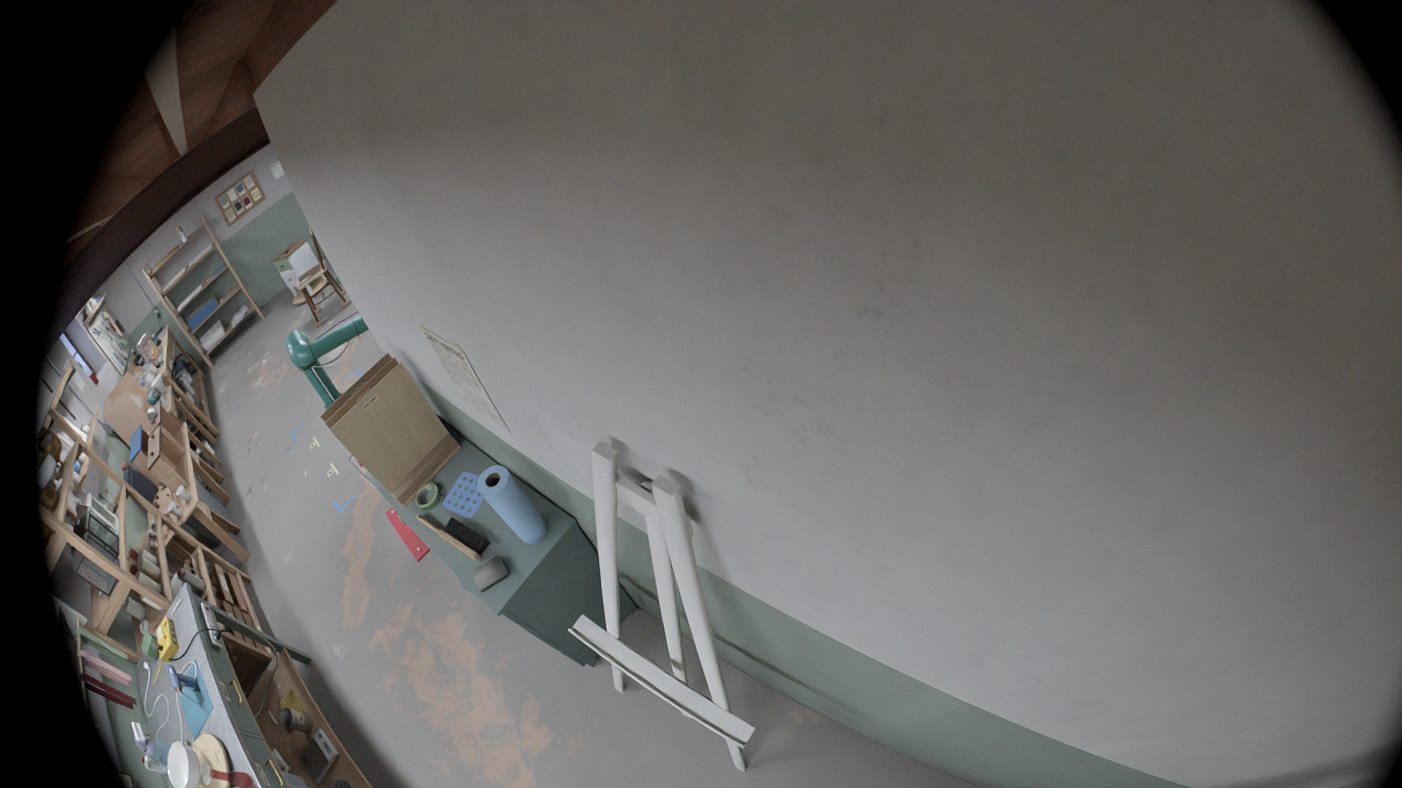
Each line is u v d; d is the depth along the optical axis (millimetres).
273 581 2004
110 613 698
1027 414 312
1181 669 390
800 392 433
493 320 692
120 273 2002
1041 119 178
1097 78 146
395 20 302
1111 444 284
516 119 351
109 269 656
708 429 569
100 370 1610
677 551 761
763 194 301
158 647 809
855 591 682
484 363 864
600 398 672
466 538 1299
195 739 708
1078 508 341
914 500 455
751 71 236
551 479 1207
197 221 2788
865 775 1597
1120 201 182
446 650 1885
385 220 667
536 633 1427
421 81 362
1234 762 449
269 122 692
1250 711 355
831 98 228
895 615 672
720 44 229
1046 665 547
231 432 2794
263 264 3909
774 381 441
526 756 1623
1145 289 204
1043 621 479
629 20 237
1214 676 362
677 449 653
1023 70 164
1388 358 110
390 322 1132
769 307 377
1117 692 498
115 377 1776
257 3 413
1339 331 130
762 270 353
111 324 1873
